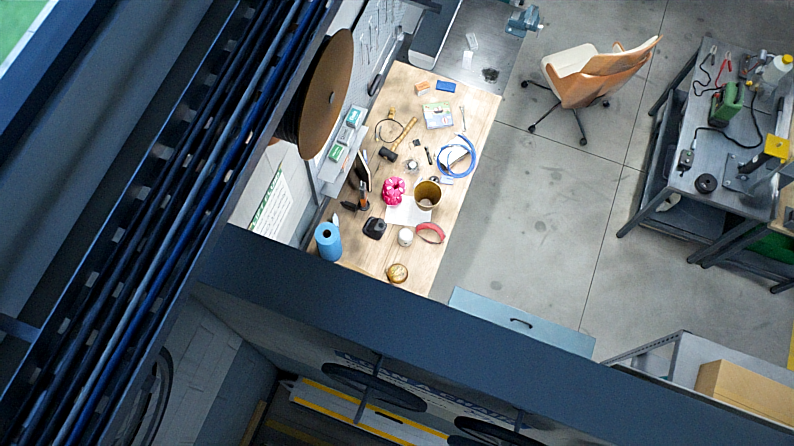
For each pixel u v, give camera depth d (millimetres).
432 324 1450
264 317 1723
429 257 3115
